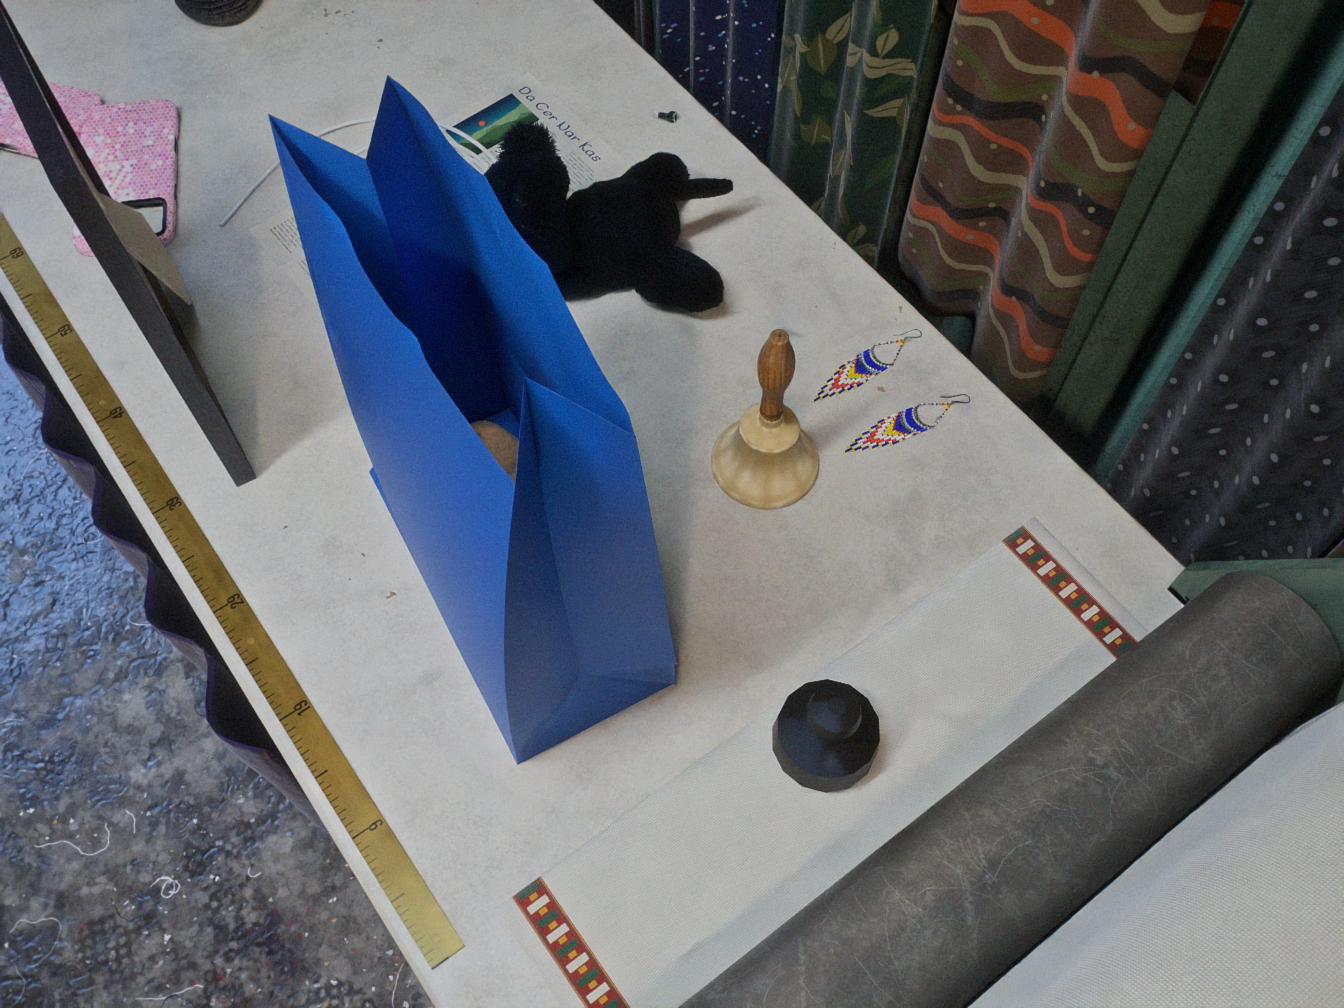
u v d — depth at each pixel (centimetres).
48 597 176.9
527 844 80.6
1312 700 77.2
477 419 95.1
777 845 80.6
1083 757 72.1
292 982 152.1
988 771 73.9
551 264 95.3
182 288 98.3
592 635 76.4
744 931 78.0
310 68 114.9
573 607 73.6
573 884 79.4
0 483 185.9
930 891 68.4
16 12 118.6
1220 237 124.0
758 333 100.3
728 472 92.6
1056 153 102.9
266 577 89.9
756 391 97.6
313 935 154.7
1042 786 71.4
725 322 100.9
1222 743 73.5
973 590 89.3
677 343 99.8
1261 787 59.4
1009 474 94.0
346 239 60.8
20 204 107.0
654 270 97.5
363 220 68.9
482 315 85.8
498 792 82.3
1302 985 45.9
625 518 63.6
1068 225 107.0
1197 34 92.6
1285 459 100.0
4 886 157.6
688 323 100.8
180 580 89.9
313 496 93.1
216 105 112.6
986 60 104.8
